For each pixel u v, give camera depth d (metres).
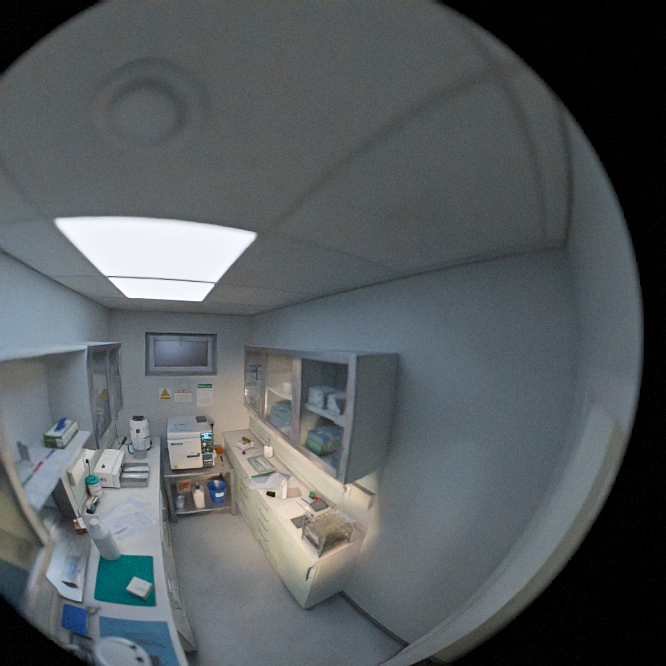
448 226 0.441
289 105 0.199
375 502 0.972
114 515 0.950
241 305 2.061
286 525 1.134
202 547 1.529
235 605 0.865
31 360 0.695
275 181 0.386
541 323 0.367
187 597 0.868
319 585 0.827
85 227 0.466
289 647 0.435
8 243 0.373
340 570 0.895
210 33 0.074
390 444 0.968
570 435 0.168
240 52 0.109
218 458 2.343
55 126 0.123
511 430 0.436
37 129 0.104
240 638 0.520
